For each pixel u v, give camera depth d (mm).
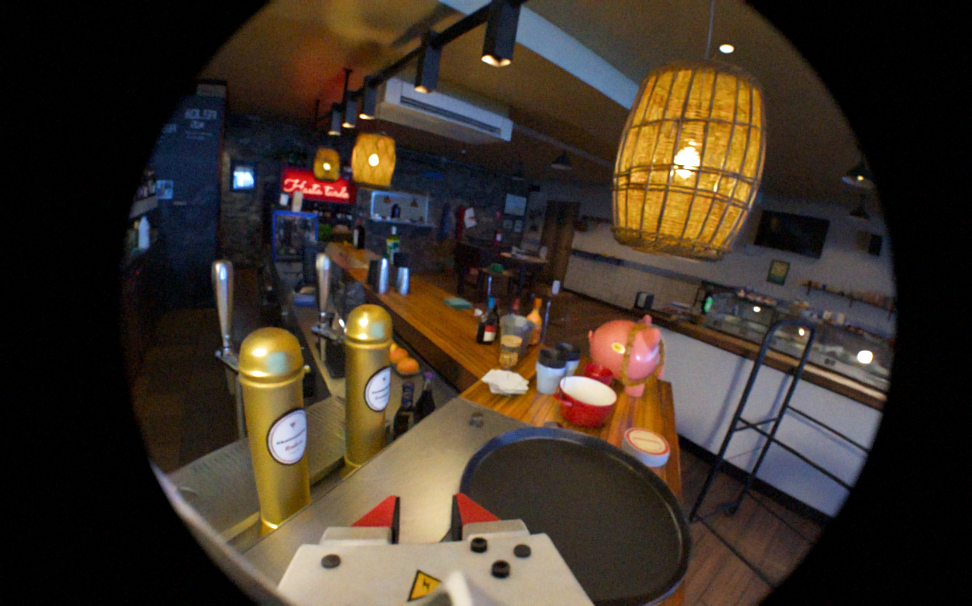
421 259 7566
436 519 510
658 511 571
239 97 3666
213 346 2773
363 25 1616
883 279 3678
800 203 4504
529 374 1081
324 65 2596
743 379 2167
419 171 6928
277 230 2521
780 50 1376
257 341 422
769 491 2014
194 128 2940
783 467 1960
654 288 6432
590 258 7545
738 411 1428
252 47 2156
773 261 4853
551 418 854
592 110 2509
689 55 1749
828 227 4165
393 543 133
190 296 3401
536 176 7946
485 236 8463
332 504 496
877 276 3750
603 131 3004
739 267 5256
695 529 1731
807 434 1858
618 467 679
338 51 2296
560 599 86
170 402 1929
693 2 1265
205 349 2692
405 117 2864
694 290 5851
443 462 639
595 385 932
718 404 2298
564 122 3427
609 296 7212
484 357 1153
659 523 543
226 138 4710
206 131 3033
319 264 637
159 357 2380
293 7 1381
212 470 591
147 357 2321
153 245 2547
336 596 80
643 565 459
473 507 154
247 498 580
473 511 150
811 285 4470
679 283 6054
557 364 932
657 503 590
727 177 550
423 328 1328
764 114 571
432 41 1457
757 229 5008
